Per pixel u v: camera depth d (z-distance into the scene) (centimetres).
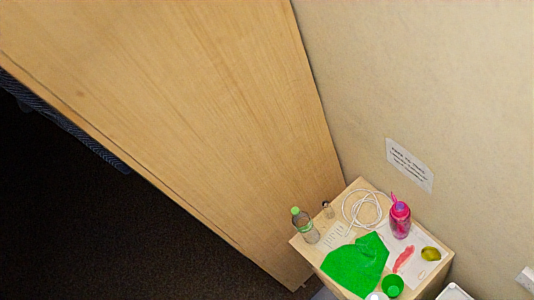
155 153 91.3
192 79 86.2
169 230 240.5
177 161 97.7
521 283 115.0
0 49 58.9
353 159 150.3
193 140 97.3
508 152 77.7
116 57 71.7
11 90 100.1
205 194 113.0
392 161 123.7
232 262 231.9
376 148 125.5
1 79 97.5
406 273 138.5
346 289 136.5
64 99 69.7
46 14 60.3
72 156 262.7
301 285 219.8
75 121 73.6
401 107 94.9
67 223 243.3
